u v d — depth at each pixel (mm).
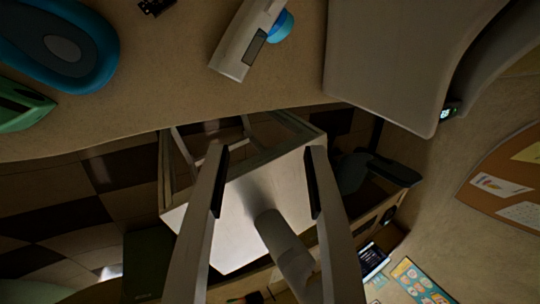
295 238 475
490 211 1143
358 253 1604
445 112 292
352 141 2136
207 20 260
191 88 304
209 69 302
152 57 250
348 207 2334
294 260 416
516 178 1030
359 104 331
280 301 1450
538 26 282
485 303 1325
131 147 1094
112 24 194
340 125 1902
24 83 183
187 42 264
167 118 308
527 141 977
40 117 195
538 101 943
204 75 303
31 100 175
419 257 1758
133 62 239
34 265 1082
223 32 281
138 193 1256
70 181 939
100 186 1077
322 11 332
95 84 191
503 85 999
